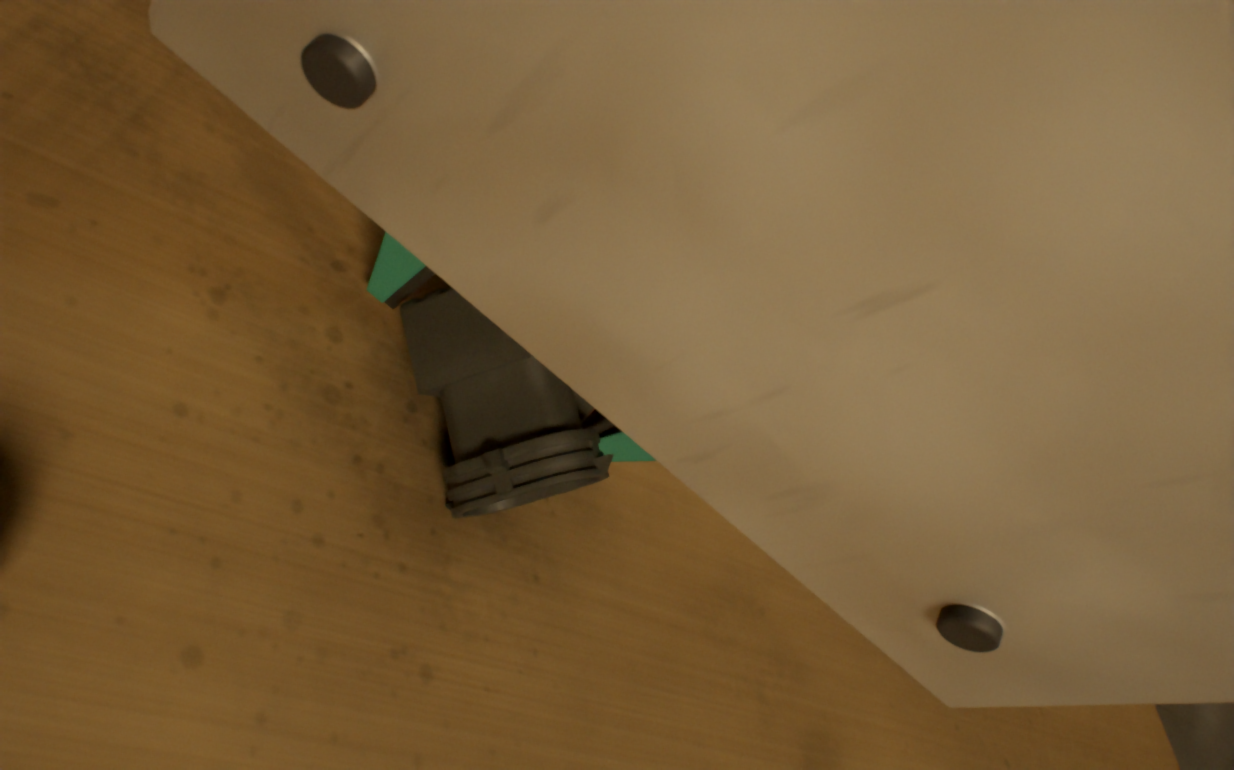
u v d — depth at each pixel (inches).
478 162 3.26
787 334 3.21
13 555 4.35
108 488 4.77
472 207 3.45
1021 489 3.26
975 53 2.25
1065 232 2.48
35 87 5.70
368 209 3.73
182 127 6.28
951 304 2.82
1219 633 3.35
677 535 7.36
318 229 6.59
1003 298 2.72
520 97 2.97
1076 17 2.10
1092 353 2.72
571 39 2.73
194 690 4.55
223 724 4.55
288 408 5.69
